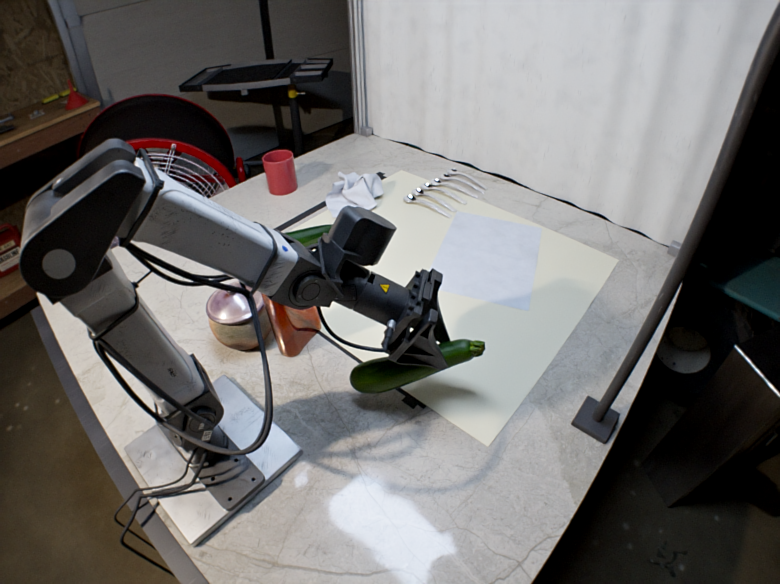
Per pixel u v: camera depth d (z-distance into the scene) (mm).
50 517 1113
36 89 1777
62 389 1504
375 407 642
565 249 933
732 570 977
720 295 1169
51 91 1841
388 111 1330
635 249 937
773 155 3154
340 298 529
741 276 1141
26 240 258
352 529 504
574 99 932
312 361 708
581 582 1018
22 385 1503
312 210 1060
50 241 269
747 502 1123
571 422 606
